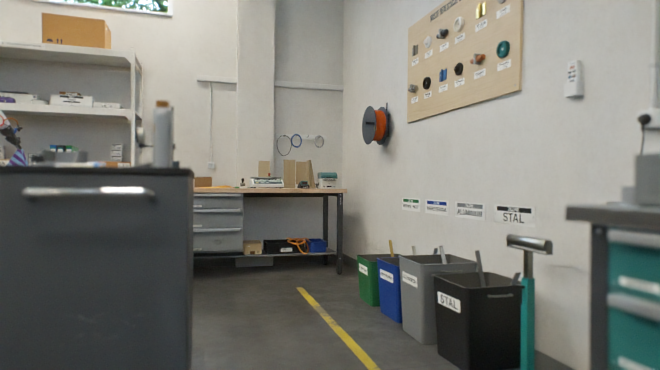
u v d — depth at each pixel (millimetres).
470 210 2739
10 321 1210
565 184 2034
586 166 1925
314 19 5137
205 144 4828
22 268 1215
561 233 2055
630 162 1732
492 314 2159
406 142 3604
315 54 5146
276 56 5024
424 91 3280
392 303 2965
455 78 2881
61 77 4451
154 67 4680
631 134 1729
